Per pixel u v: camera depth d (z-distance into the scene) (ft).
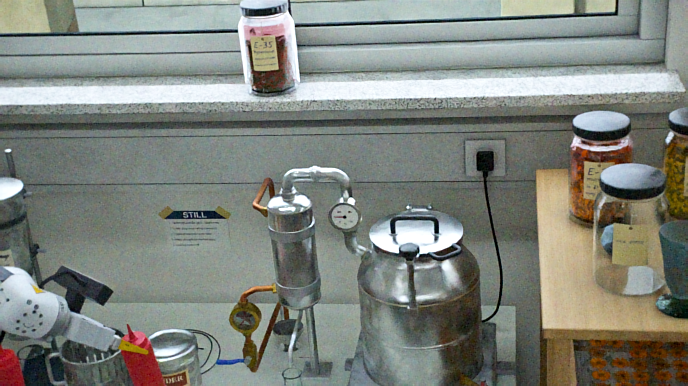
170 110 7.210
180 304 8.283
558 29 7.264
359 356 6.935
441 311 6.266
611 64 7.201
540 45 7.221
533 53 7.252
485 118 7.302
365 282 6.413
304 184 7.604
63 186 7.879
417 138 7.325
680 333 5.189
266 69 7.046
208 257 8.165
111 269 8.332
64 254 8.326
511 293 7.946
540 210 6.428
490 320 7.756
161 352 6.909
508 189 7.568
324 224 7.898
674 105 7.134
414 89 7.069
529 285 7.895
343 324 7.848
